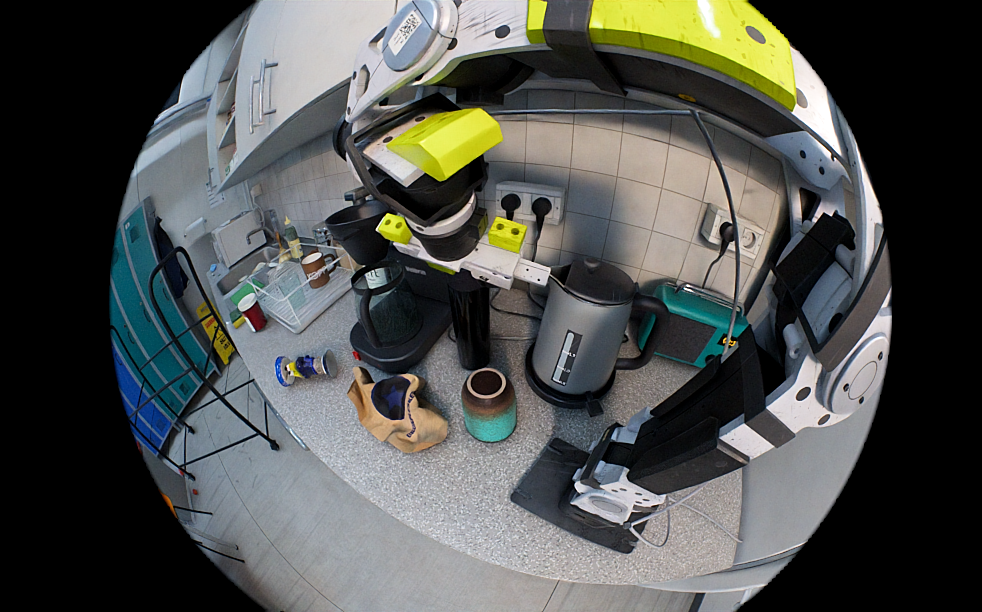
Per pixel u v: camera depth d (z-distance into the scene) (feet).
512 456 1.102
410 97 1.323
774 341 0.264
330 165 2.240
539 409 1.330
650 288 1.775
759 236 0.985
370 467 0.977
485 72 0.273
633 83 0.227
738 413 0.233
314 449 0.979
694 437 0.303
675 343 1.413
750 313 1.295
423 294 1.900
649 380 1.447
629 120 1.153
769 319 0.263
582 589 1.575
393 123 0.395
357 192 1.041
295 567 1.083
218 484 1.486
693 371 1.463
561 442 1.127
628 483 0.426
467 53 0.197
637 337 1.784
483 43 0.179
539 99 1.284
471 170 0.557
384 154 0.366
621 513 0.505
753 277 1.292
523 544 0.717
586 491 0.612
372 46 0.230
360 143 0.382
